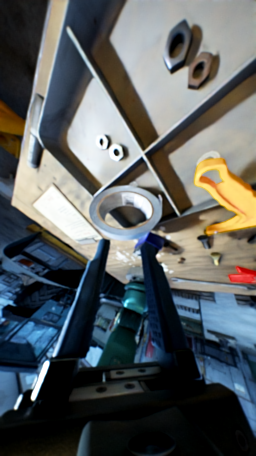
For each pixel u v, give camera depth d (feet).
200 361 19.172
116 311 24.398
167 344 0.176
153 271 0.287
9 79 2.201
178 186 0.543
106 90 0.328
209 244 0.764
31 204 1.081
